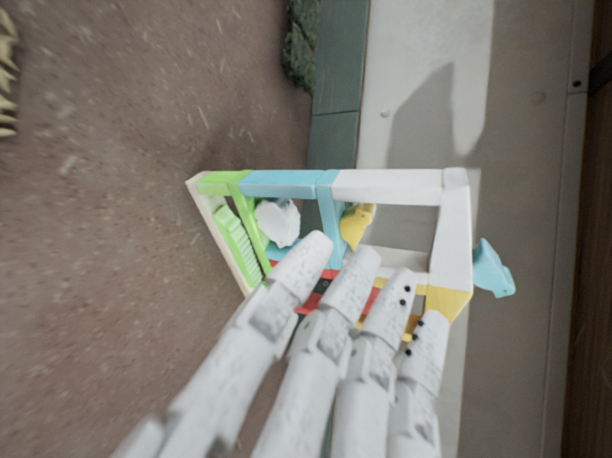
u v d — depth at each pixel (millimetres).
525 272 273
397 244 327
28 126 107
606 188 228
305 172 153
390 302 90
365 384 70
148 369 166
